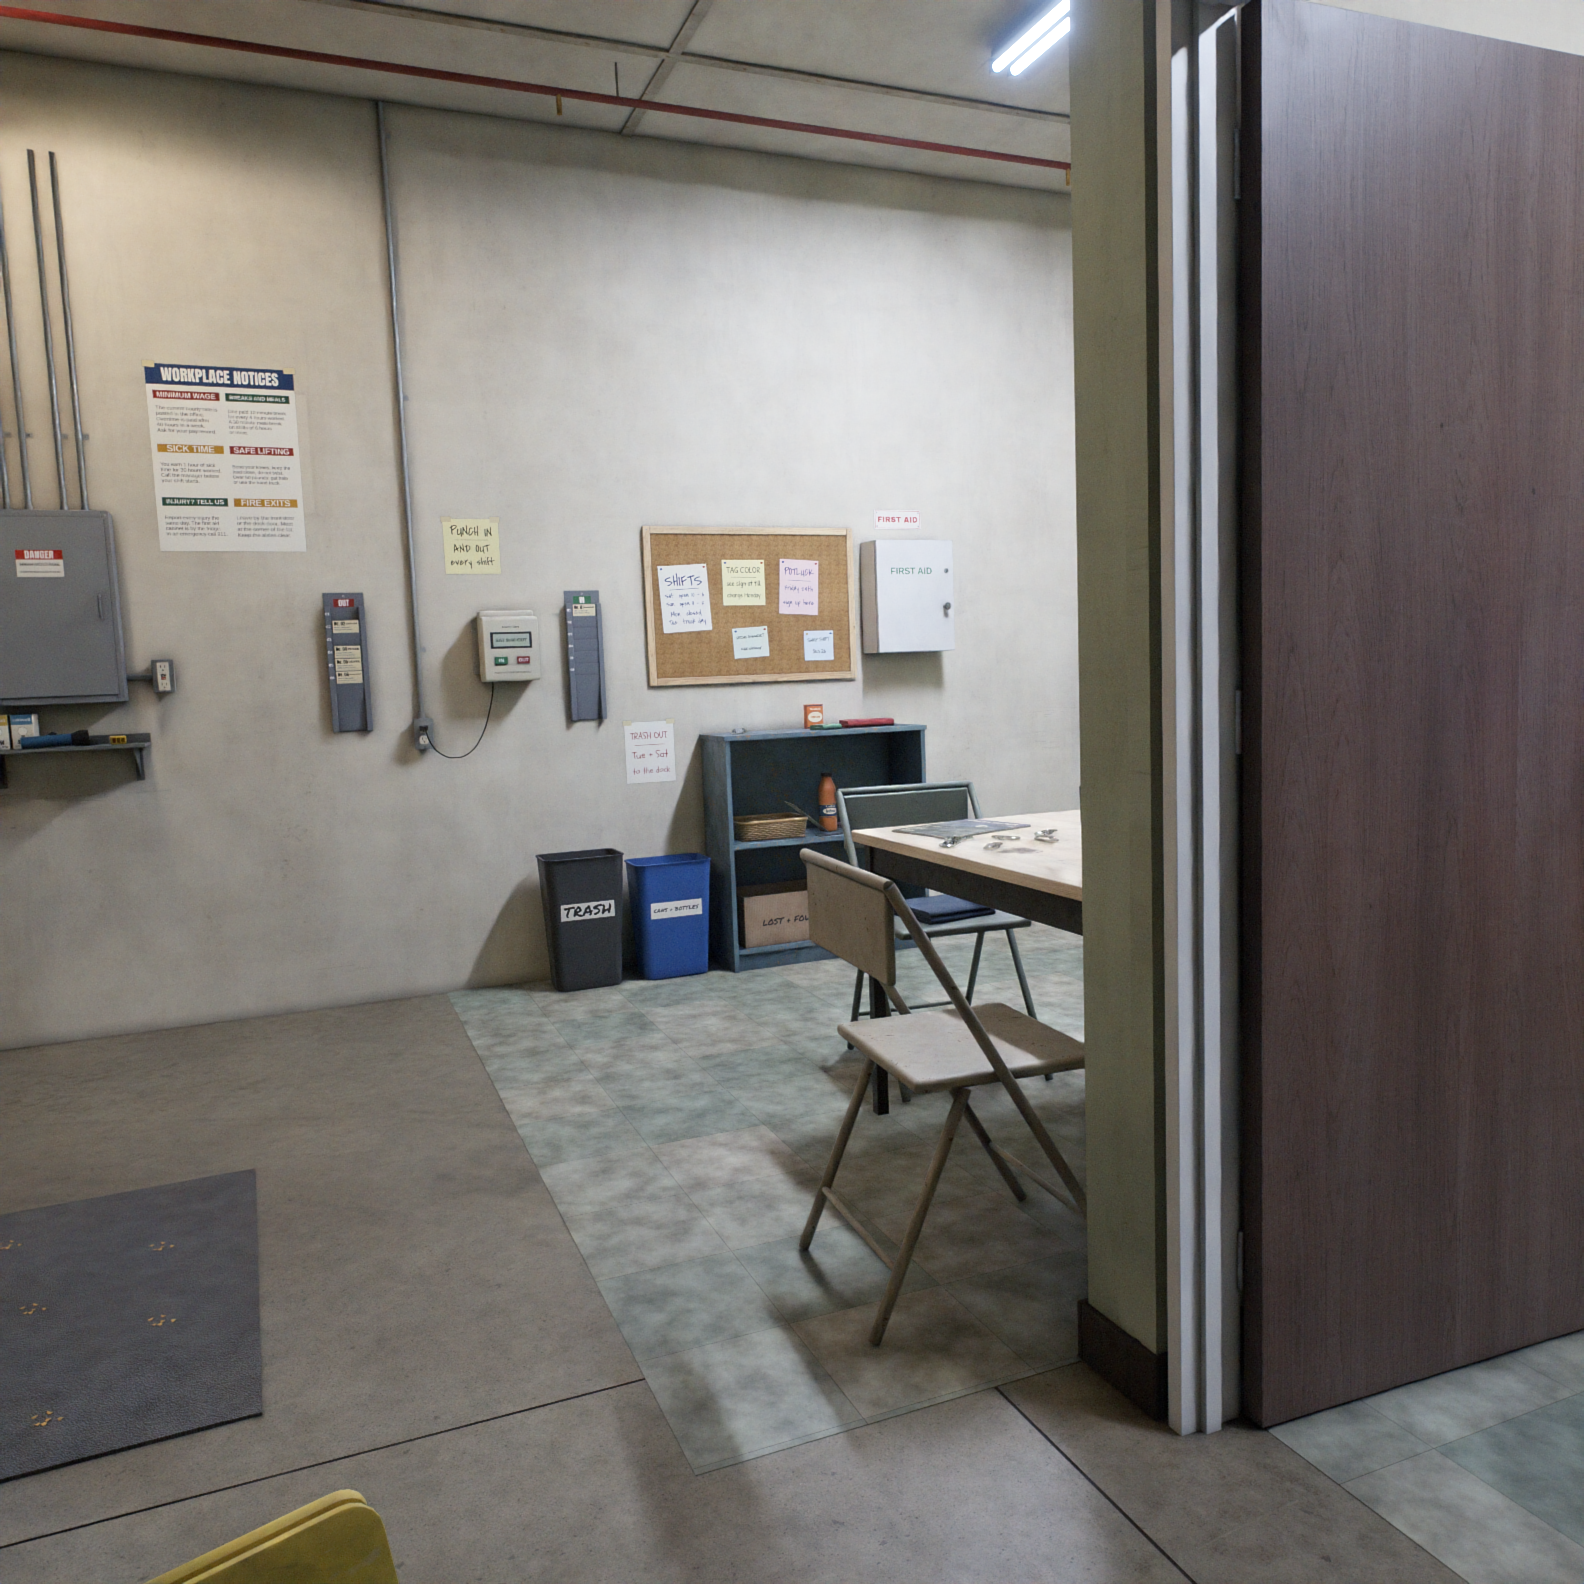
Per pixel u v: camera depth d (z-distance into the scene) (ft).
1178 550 5.475
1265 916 5.641
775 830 15.638
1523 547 6.024
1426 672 5.867
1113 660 5.937
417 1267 7.906
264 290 13.678
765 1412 6.197
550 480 15.047
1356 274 5.533
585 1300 7.400
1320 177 5.421
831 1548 5.221
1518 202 5.837
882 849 9.888
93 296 13.055
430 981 14.954
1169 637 5.543
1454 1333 6.288
